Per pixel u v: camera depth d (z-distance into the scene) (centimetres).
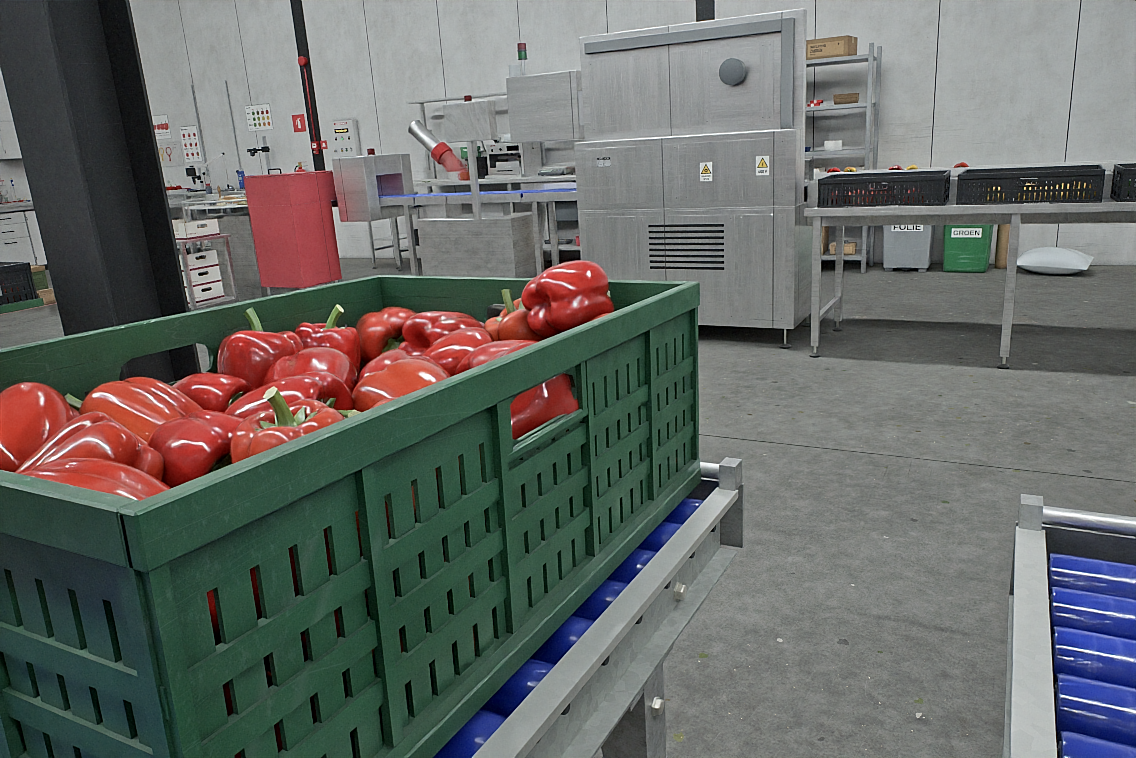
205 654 33.4
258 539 35.3
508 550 52.7
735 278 475.7
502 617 53.8
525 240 577.9
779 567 239.2
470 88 884.1
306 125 1000.6
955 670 189.8
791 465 310.7
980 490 280.0
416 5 886.5
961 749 166.0
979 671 189.0
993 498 273.5
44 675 36.9
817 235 435.4
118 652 33.9
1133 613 60.3
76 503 31.0
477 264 581.3
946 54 674.7
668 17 768.5
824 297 609.2
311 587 38.4
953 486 284.3
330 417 52.5
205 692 33.2
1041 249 643.2
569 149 850.9
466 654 50.3
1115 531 69.2
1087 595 62.4
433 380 63.4
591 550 64.3
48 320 721.6
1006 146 673.1
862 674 190.5
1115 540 70.6
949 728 171.9
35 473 43.7
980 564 233.9
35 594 35.5
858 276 683.7
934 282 638.5
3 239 1050.9
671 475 79.7
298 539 37.3
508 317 80.9
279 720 36.9
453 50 881.0
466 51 874.2
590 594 63.8
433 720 46.8
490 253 573.8
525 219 575.8
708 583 79.3
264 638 35.7
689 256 484.1
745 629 210.5
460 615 49.0
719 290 481.9
